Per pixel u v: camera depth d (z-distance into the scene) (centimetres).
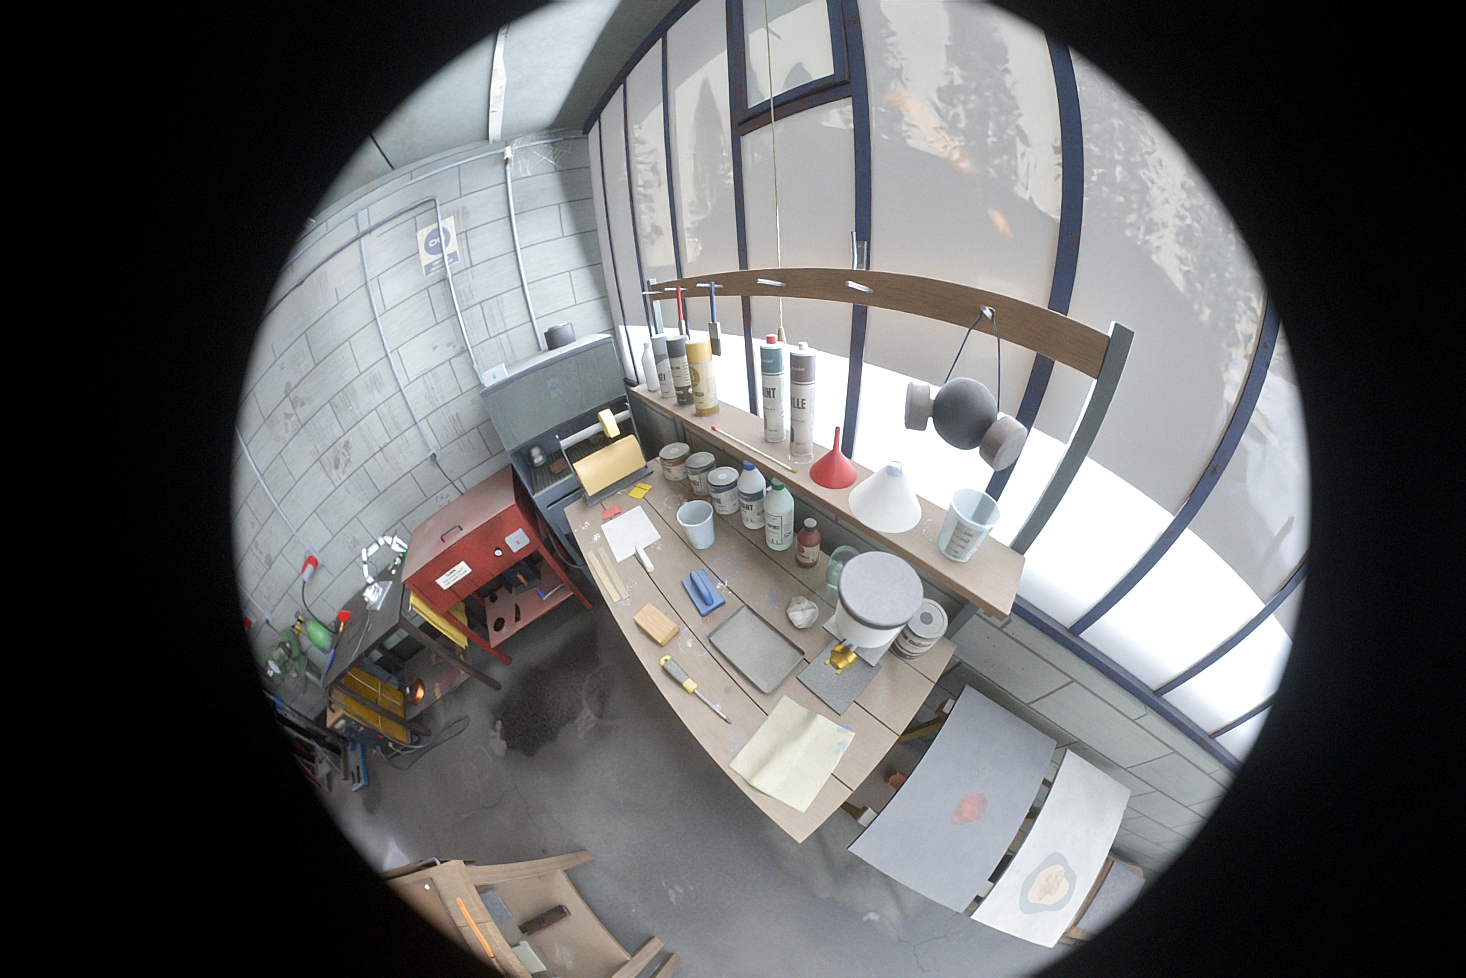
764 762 45.4
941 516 47.6
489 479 123.2
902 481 44.5
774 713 54.0
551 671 133.2
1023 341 27.1
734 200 51.4
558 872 39.8
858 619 31.4
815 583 78.3
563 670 134.8
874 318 48.4
